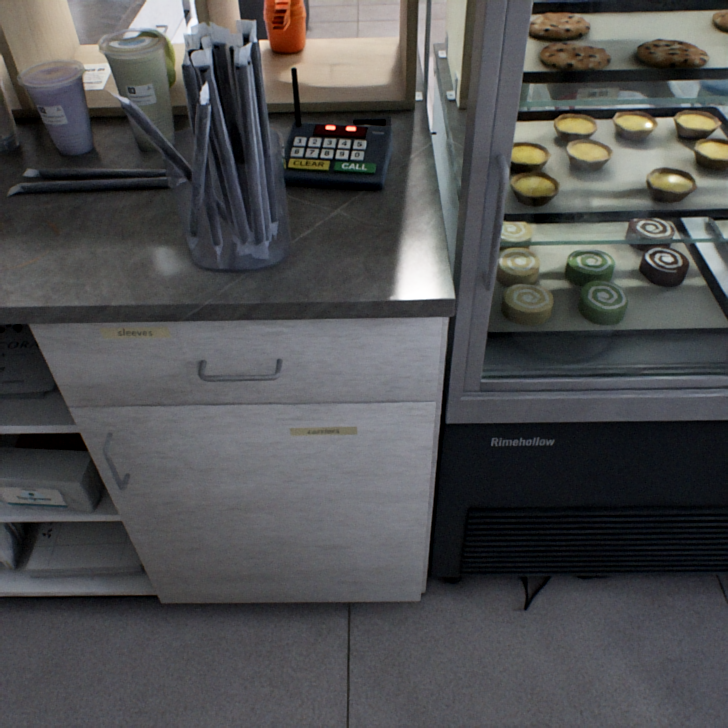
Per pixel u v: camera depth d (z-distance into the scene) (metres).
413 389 0.972
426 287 0.849
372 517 1.197
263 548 1.270
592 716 1.343
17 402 1.117
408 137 1.122
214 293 0.851
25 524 1.546
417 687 1.390
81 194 1.024
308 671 1.418
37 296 0.856
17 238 0.947
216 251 0.892
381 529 1.224
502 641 1.451
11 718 1.369
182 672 1.423
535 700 1.367
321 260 0.893
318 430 1.035
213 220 0.853
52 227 0.964
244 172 0.826
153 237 0.940
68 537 1.477
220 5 1.178
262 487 1.137
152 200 1.007
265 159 0.821
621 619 1.478
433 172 1.042
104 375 0.956
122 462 1.092
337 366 0.941
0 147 1.108
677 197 0.972
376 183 0.998
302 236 0.933
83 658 1.449
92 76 1.279
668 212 0.952
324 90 1.214
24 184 1.023
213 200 0.837
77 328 0.895
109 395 0.984
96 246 0.928
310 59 1.313
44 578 1.452
